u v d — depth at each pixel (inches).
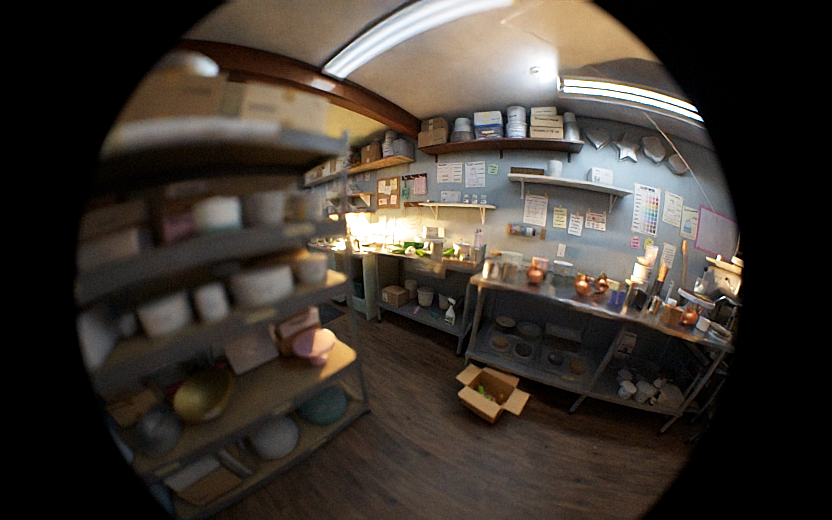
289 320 35.71
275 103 15.66
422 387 56.30
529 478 24.70
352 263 106.87
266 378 29.29
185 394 15.74
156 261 9.36
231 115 35.94
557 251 57.37
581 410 37.94
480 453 33.82
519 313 72.30
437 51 25.81
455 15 13.65
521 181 53.65
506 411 44.80
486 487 25.25
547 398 46.09
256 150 20.72
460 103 49.86
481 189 68.59
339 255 98.36
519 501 20.20
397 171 89.46
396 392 54.22
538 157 51.41
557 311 61.92
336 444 35.88
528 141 45.96
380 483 27.61
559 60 18.01
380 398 51.70
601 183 36.82
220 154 17.36
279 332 35.49
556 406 42.31
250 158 23.07
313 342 35.04
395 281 105.84
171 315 12.45
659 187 25.60
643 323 22.30
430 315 76.70
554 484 21.11
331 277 33.46
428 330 88.05
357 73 34.02
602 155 36.56
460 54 25.91
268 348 33.89
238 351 28.22
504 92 38.30
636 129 23.98
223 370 23.57
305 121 20.06
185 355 12.59
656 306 22.79
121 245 6.16
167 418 11.61
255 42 13.30
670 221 25.64
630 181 32.84
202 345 14.59
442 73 34.49
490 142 53.86
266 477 20.80
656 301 22.79
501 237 69.50
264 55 17.74
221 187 23.18
